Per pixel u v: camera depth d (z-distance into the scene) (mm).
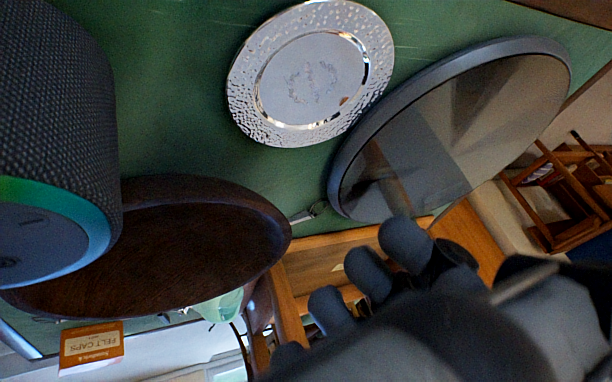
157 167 312
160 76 239
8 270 154
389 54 285
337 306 114
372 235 605
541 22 326
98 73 184
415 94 313
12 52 143
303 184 421
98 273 364
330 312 113
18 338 503
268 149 345
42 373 2758
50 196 128
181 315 634
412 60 310
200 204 361
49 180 126
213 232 409
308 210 482
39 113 135
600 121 2380
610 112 2309
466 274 87
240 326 3666
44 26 164
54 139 134
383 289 109
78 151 141
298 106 308
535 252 2039
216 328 3411
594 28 362
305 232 540
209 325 3241
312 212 474
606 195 1730
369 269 112
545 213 2357
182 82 249
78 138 145
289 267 593
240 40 238
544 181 2167
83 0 187
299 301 762
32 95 137
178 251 415
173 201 247
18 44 147
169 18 210
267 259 411
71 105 151
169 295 424
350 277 116
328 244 567
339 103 323
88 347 537
